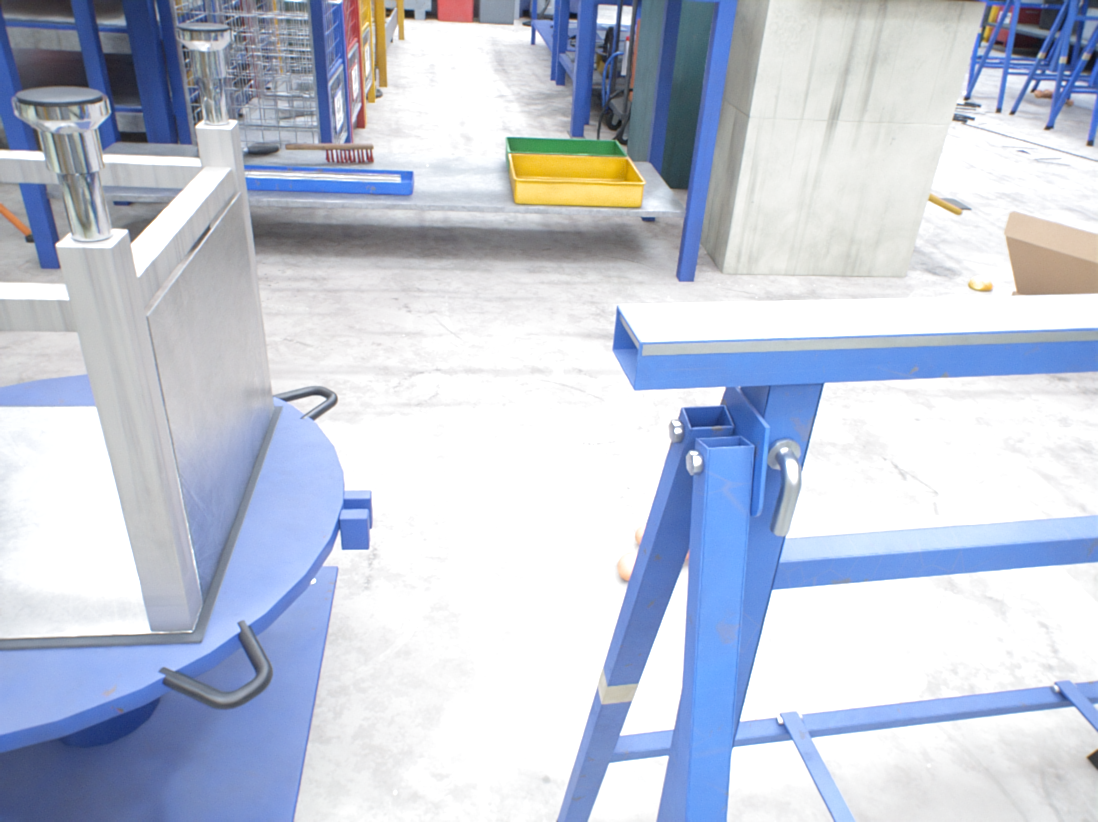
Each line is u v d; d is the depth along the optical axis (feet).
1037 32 27.220
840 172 8.755
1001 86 18.687
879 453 6.202
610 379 6.950
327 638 4.332
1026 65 20.122
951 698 3.166
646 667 4.290
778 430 1.665
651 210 8.629
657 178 9.717
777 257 9.167
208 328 2.905
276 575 3.041
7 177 3.252
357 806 3.543
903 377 1.624
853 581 1.952
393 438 5.987
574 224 10.393
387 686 4.090
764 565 1.848
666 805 2.353
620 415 6.454
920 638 4.589
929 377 1.636
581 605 4.647
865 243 9.187
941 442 6.391
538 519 5.284
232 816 3.433
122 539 3.122
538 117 15.706
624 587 4.793
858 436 6.395
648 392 6.796
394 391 6.566
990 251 10.415
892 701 4.200
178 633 2.753
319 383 6.604
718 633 1.743
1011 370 1.665
